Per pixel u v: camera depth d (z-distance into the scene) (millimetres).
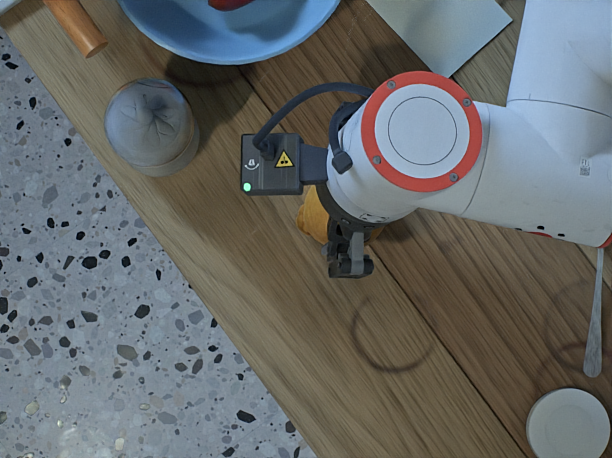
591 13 929
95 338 2132
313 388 1254
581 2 938
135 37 1271
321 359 1255
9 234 2140
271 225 1262
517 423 1253
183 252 1260
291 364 1255
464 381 1255
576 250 1262
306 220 1219
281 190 1025
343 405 1253
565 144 936
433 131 920
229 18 1268
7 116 2150
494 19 1272
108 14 1272
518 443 1253
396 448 1251
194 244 1260
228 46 1242
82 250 2139
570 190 936
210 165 1265
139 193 1263
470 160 920
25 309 2133
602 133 944
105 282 2137
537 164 933
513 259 1262
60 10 1175
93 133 1265
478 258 1261
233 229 1261
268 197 1263
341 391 1254
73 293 2135
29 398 2126
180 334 2133
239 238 1261
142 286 2137
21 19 1271
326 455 1250
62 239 2140
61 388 2127
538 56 951
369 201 982
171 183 1263
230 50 1235
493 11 1273
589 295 1260
